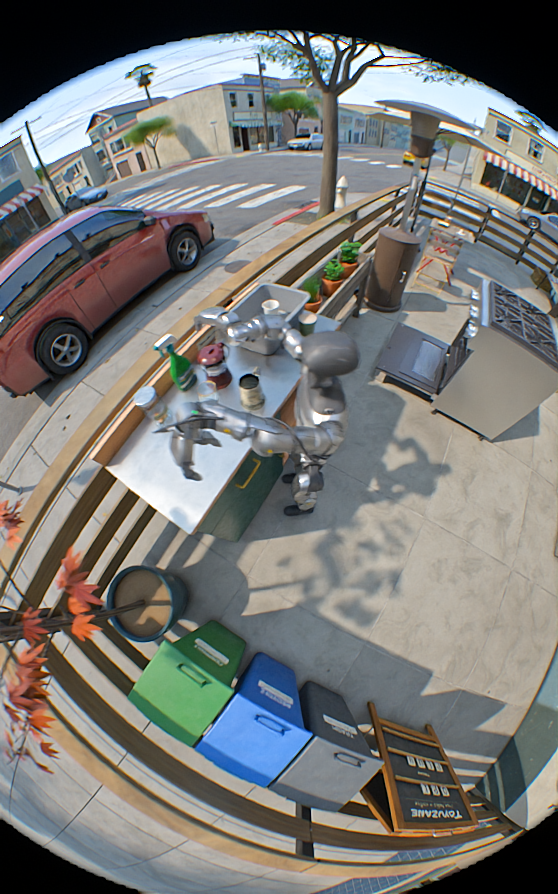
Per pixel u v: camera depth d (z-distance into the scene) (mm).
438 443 1788
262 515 1686
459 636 1287
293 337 710
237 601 1495
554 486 1568
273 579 1533
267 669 1157
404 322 2301
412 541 1550
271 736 701
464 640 1272
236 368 1063
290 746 679
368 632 1370
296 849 344
